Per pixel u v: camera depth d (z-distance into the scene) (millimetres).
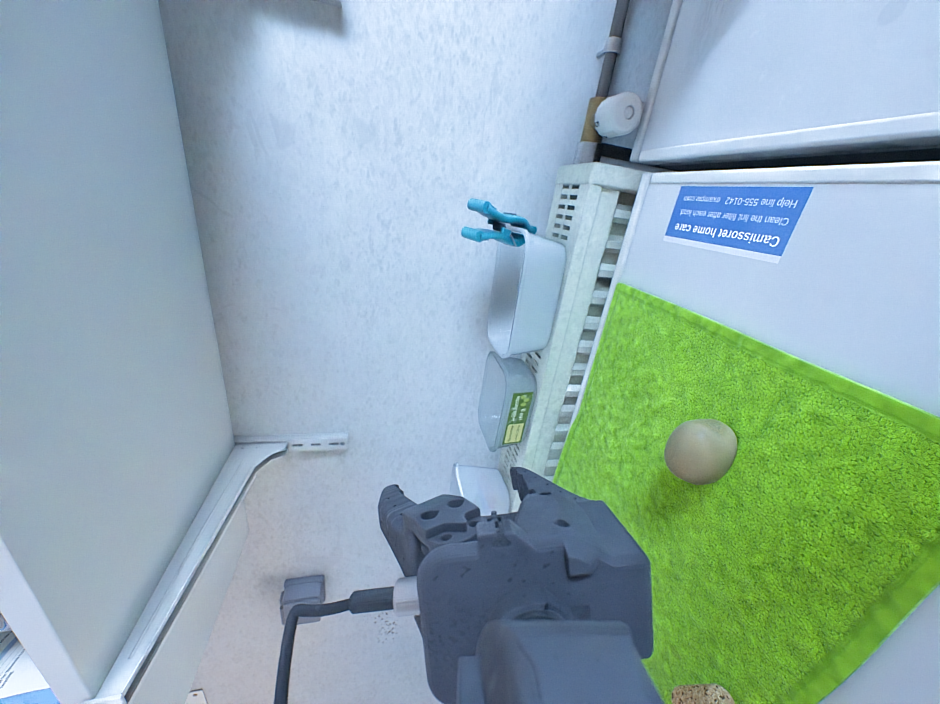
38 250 205
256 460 480
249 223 407
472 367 556
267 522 591
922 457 176
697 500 297
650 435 350
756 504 251
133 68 279
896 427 185
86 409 241
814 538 218
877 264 196
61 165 218
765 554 245
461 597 95
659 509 337
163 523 333
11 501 193
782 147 245
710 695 261
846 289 209
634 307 376
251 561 618
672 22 337
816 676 215
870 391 195
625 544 103
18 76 191
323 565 662
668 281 338
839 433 207
